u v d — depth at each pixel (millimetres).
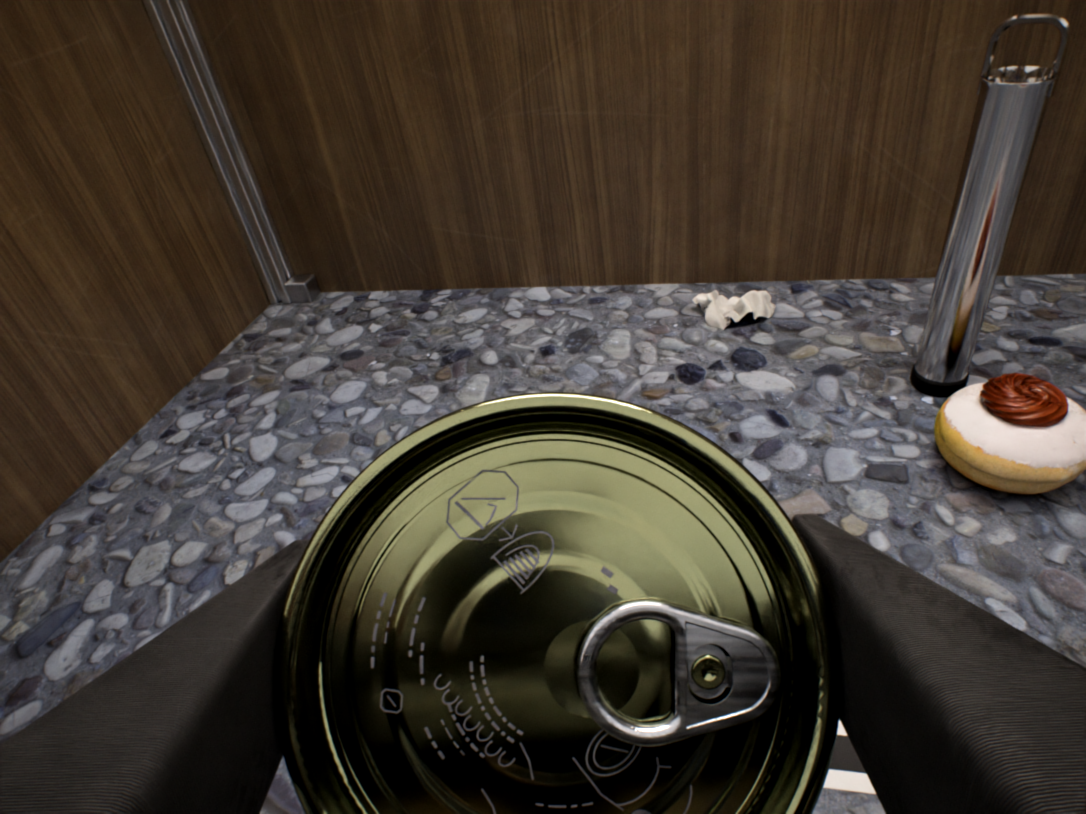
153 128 684
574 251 763
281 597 102
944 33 567
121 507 583
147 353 684
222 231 783
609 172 700
